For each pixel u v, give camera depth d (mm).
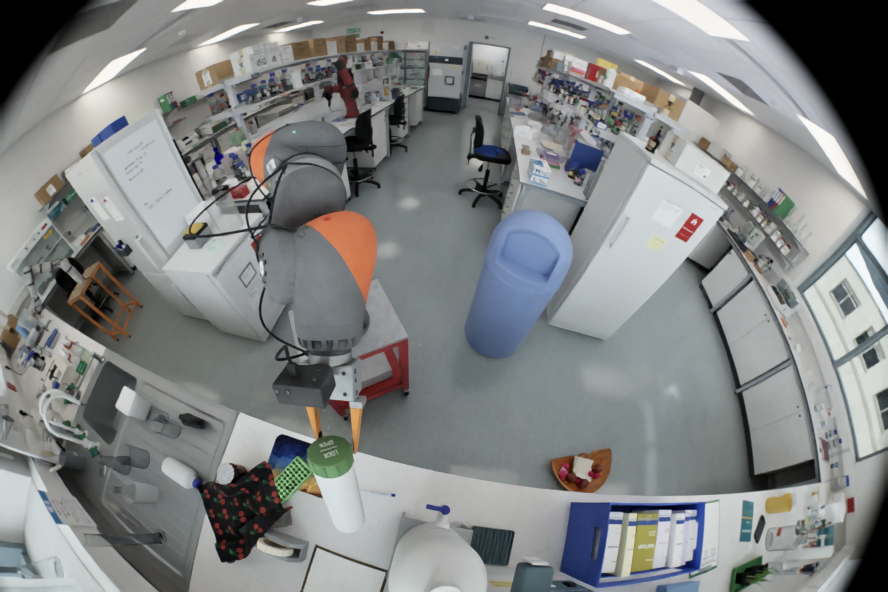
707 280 2382
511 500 712
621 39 1484
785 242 1223
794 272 1160
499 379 1870
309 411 421
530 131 2072
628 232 1143
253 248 1525
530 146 2039
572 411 1760
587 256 1472
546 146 2031
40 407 434
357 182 2951
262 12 1347
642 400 1794
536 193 1800
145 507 612
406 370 1453
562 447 1641
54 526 285
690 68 1090
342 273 320
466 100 5456
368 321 1164
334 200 396
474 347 1956
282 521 652
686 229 947
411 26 3595
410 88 3478
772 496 559
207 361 1882
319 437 437
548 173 1488
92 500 558
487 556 622
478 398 1804
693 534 464
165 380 848
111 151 604
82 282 1330
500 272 1288
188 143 2589
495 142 4184
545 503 703
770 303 1329
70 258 1392
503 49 5251
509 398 1806
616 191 1104
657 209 948
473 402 1790
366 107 2592
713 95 1432
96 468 629
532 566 367
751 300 1632
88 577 256
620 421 1717
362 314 381
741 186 1766
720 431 1620
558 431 1694
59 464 476
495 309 1506
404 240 2536
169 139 928
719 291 2162
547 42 3267
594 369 1920
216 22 1090
